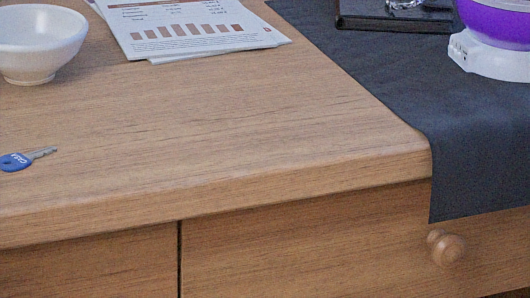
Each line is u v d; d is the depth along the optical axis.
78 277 0.922
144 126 0.973
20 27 1.084
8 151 0.923
